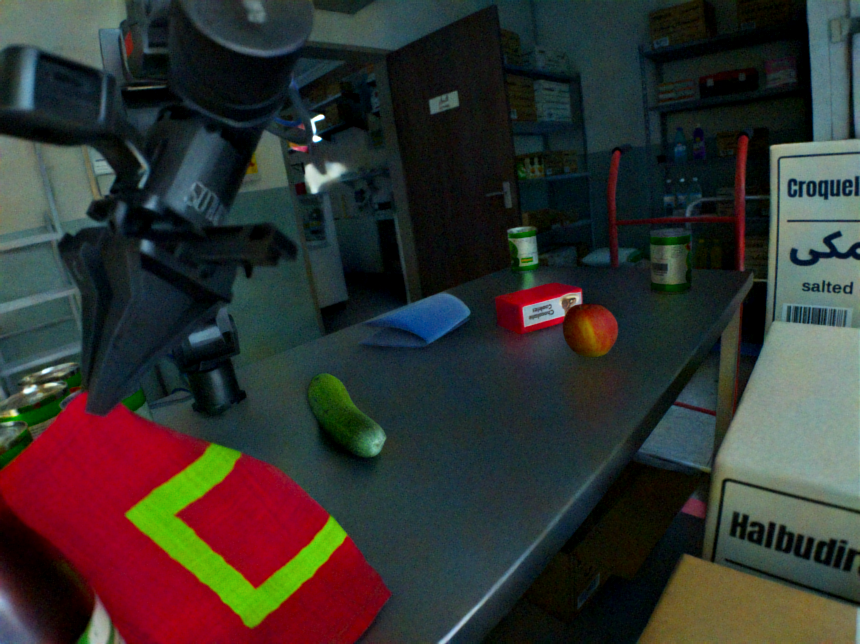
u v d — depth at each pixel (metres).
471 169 2.736
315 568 0.283
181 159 0.209
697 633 0.215
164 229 0.197
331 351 0.755
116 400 0.201
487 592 0.258
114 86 0.173
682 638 0.214
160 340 0.218
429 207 3.079
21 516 0.176
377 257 5.958
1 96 0.137
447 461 0.399
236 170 0.235
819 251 0.461
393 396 0.549
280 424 0.518
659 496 0.879
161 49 0.214
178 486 0.223
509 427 0.439
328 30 2.602
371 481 0.386
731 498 0.277
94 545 0.200
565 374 0.535
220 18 0.170
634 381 0.488
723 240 3.574
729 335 0.871
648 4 3.368
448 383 0.562
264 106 0.220
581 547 0.797
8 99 0.137
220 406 0.570
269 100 0.220
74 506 0.191
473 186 2.766
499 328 0.741
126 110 0.409
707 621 0.220
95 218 0.212
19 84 0.138
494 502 0.337
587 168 4.140
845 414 0.293
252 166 2.284
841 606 0.204
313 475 0.407
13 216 1.645
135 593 0.221
